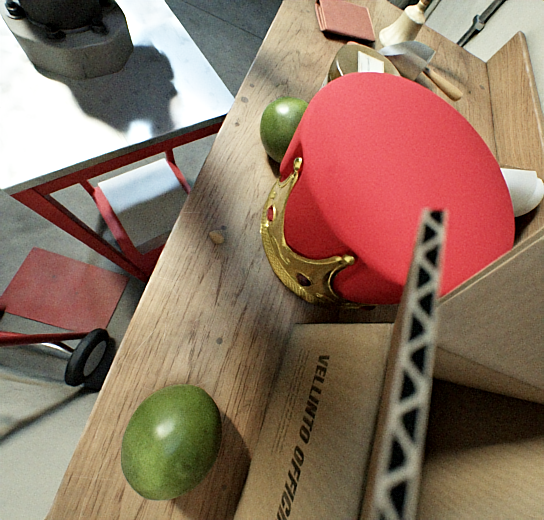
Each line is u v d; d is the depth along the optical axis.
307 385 0.173
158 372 0.213
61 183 0.331
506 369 0.127
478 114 0.477
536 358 0.117
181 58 0.411
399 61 0.409
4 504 0.346
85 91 0.348
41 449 0.483
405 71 0.416
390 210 0.148
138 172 0.878
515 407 0.198
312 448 0.136
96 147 0.330
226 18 1.582
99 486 0.181
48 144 0.313
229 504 0.200
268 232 0.248
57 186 0.331
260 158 0.304
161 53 0.403
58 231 0.976
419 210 0.155
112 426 0.193
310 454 0.135
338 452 0.115
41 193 0.325
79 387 0.840
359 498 0.094
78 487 0.177
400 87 0.189
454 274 0.150
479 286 0.094
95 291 0.949
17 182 0.291
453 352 0.125
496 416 0.208
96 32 0.326
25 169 0.298
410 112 0.182
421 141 0.176
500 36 0.562
